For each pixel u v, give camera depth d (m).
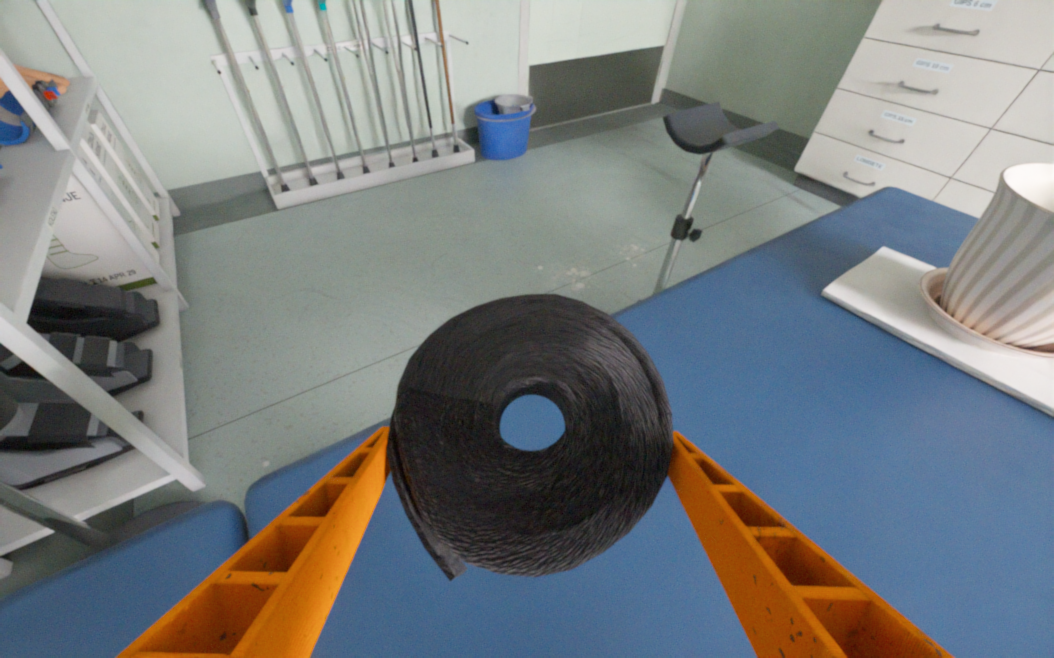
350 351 1.399
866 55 1.807
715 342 0.524
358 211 2.051
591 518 0.115
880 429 0.438
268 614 0.070
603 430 0.127
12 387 0.988
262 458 1.123
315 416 1.218
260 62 1.864
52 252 1.282
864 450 0.420
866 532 0.364
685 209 1.051
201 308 1.541
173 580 0.332
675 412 0.449
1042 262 0.416
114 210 1.241
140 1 1.569
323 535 0.089
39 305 1.208
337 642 0.305
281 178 2.045
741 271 0.630
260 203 2.095
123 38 1.604
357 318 1.513
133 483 0.970
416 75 2.239
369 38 1.838
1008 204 0.434
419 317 1.521
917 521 0.371
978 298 0.477
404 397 0.135
